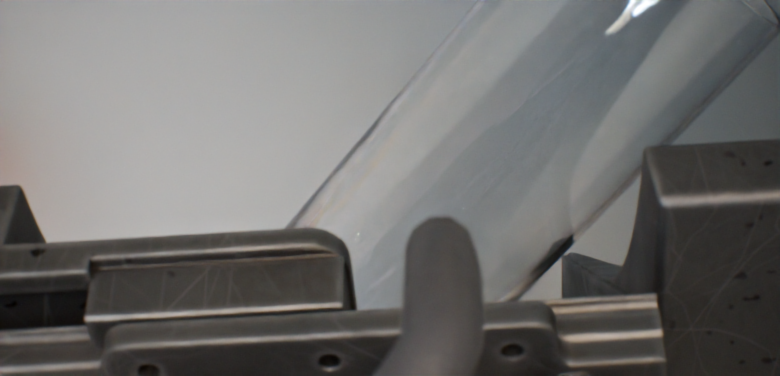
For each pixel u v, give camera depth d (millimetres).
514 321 187
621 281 239
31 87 435
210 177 426
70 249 200
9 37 437
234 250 198
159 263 199
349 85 423
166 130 429
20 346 199
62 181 431
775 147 205
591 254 411
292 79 425
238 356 190
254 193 424
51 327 201
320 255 199
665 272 208
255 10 428
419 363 108
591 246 411
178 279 197
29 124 434
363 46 424
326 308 193
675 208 200
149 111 430
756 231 203
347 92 423
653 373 193
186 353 190
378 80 422
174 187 427
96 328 195
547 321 188
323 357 193
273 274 197
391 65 422
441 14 422
